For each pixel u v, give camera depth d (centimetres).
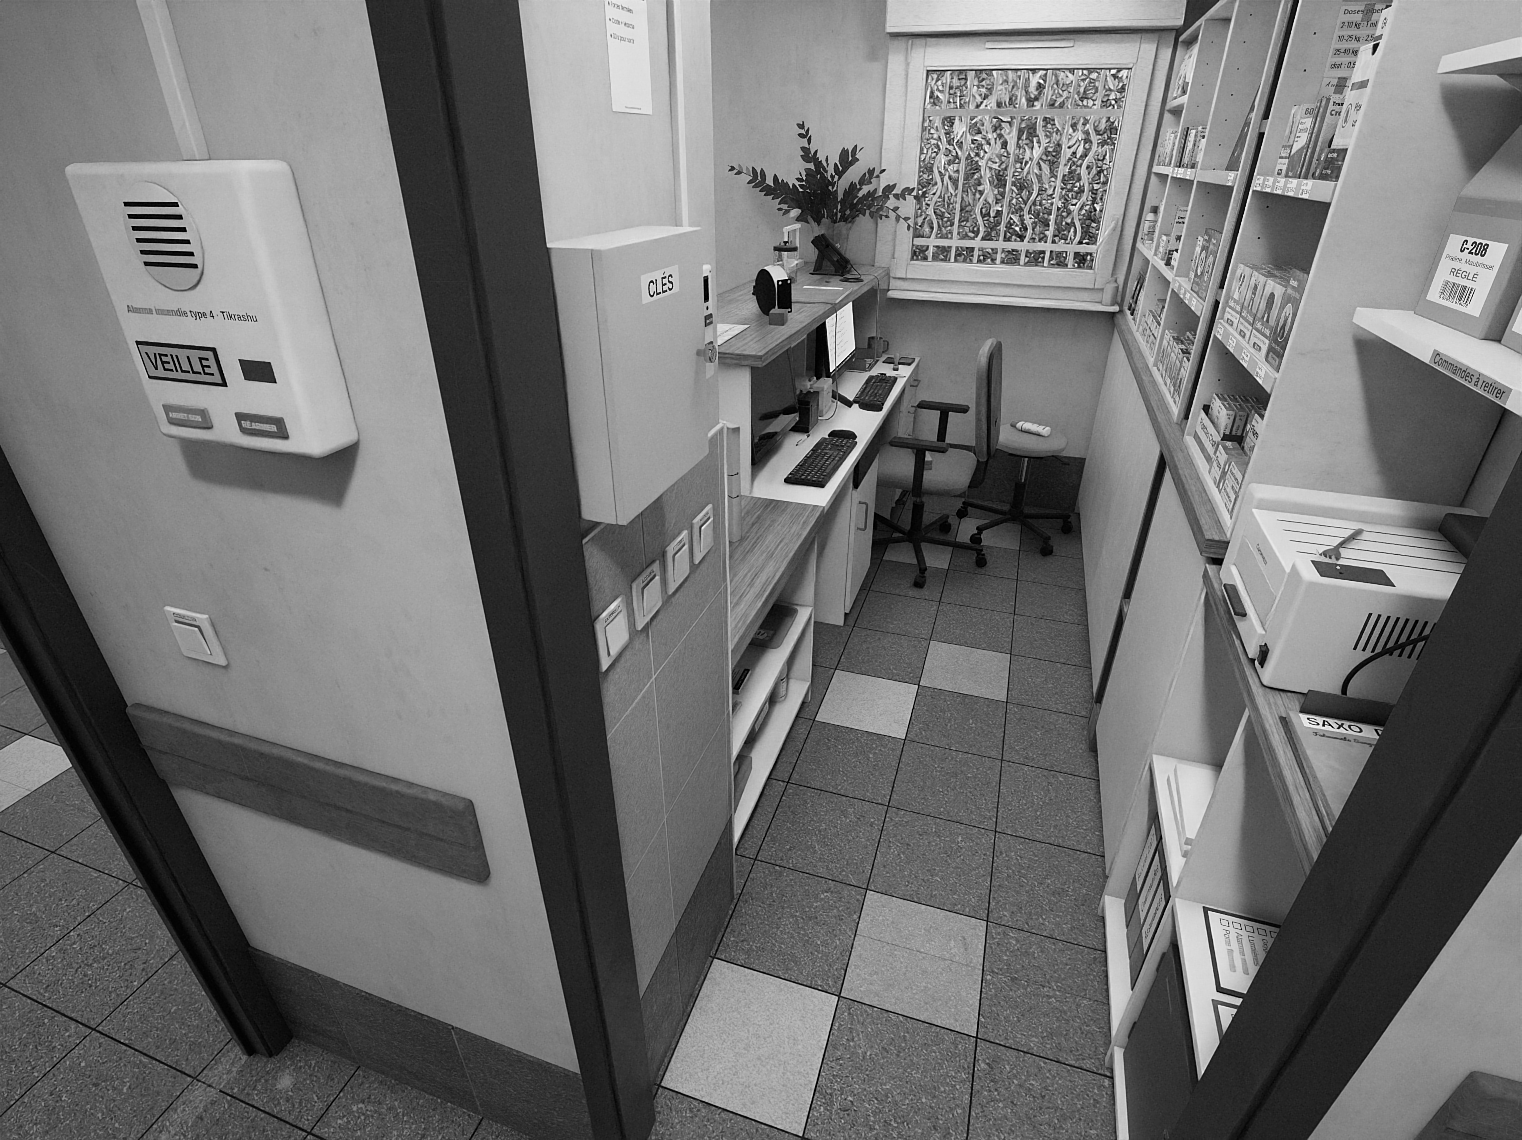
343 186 65.8
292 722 107.3
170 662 110.4
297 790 111.3
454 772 100.4
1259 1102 81.9
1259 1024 83.6
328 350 72.6
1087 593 309.5
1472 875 61.0
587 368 81.3
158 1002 170.4
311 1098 153.4
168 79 64.7
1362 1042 72.4
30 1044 161.3
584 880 103.0
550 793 94.0
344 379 75.1
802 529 215.9
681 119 101.2
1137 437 250.6
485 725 93.7
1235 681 152.9
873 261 383.9
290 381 70.1
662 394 93.0
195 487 90.5
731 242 401.5
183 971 177.1
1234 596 124.5
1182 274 240.1
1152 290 296.8
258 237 64.3
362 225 67.0
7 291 85.4
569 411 84.4
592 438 85.1
